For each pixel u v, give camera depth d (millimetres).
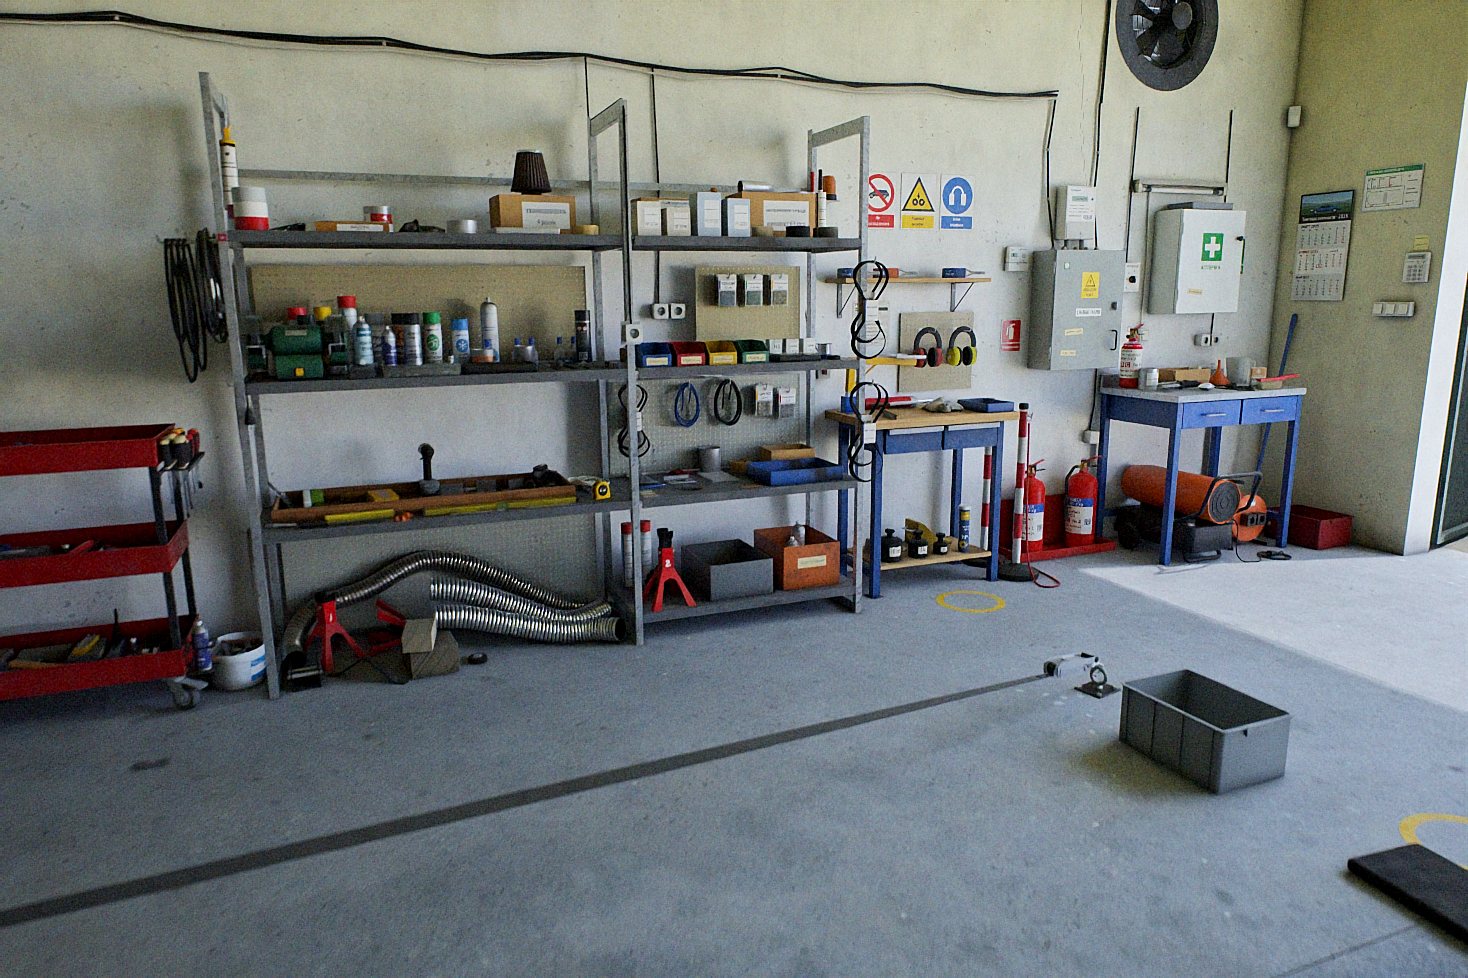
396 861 2472
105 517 3687
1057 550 5186
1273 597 4506
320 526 3458
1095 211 5054
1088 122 5036
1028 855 2470
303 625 3821
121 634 3636
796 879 2379
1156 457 5643
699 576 4216
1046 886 2341
